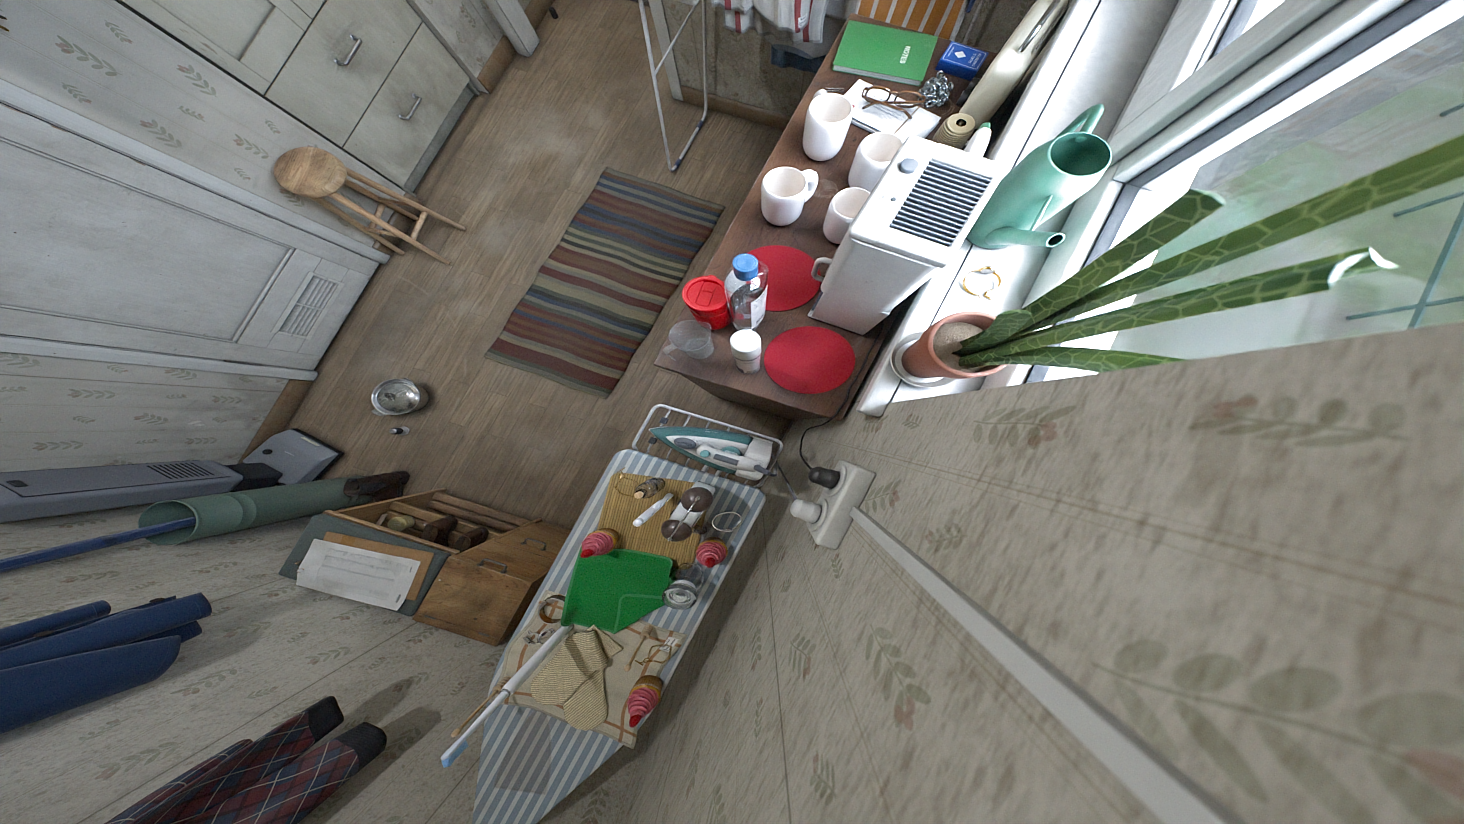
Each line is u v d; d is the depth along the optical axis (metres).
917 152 0.359
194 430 1.264
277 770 0.592
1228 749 0.091
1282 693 0.088
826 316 0.605
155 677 0.688
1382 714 0.075
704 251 1.536
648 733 0.905
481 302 1.526
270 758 0.594
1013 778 0.131
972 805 0.139
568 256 1.527
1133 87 0.499
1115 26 0.504
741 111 1.535
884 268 0.397
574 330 1.512
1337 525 0.093
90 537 0.981
